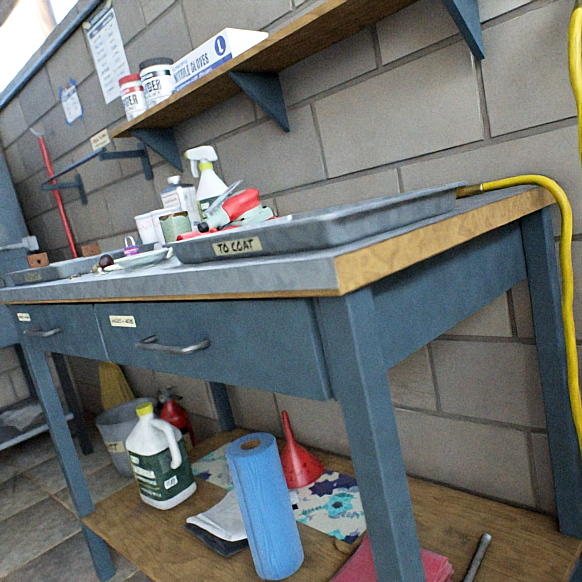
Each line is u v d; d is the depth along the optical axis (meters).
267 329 0.556
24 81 2.238
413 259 0.533
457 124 0.956
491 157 0.929
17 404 2.670
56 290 0.953
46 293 0.999
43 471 2.299
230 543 1.117
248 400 1.738
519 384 1.019
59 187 2.115
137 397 2.423
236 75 1.112
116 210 2.020
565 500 0.944
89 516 1.404
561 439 0.916
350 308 0.474
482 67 0.897
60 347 1.082
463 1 0.816
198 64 1.173
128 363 0.851
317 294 0.468
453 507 1.113
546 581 0.869
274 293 0.511
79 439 2.363
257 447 0.988
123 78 1.439
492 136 0.918
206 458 1.597
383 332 0.577
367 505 0.534
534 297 0.877
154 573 1.109
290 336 0.531
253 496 0.974
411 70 0.990
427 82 0.974
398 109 1.033
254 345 0.581
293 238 0.530
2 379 2.720
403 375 1.224
